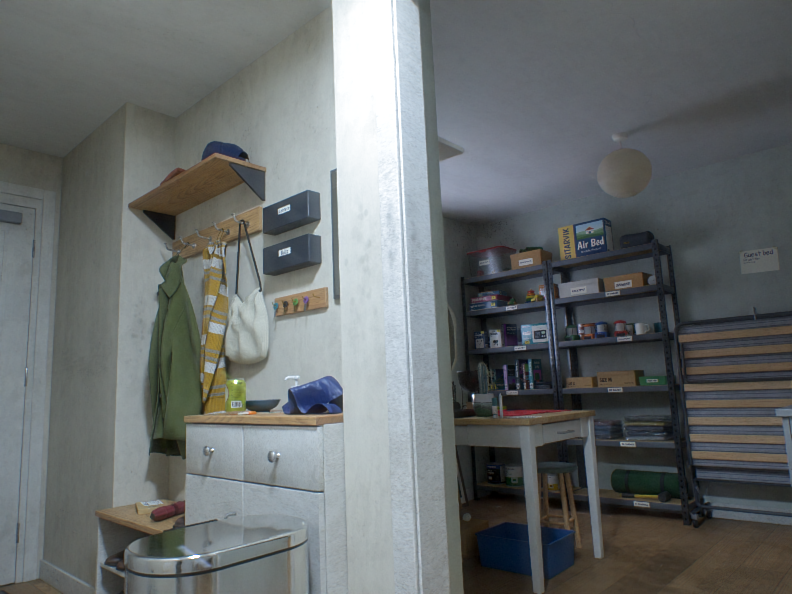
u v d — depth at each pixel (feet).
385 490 4.608
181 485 8.476
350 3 5.454
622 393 13.739
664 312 12.278
